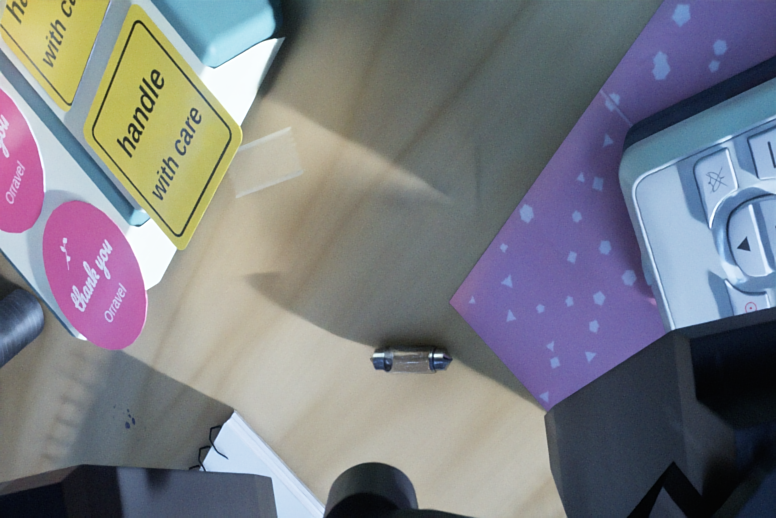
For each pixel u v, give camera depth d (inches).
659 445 4.17
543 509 11.33
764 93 7.43
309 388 12.16
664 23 8.45
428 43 9.52
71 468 3.93
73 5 8.71
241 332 12.28
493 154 9.71
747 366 3.58
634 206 8.08
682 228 7.97
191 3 8.38
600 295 9.83
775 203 7.53
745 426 3.19
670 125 8.12
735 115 7.53
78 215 9.78
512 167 9.68
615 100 8.93
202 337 12.62
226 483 5.66
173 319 12.72
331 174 10.67
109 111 9.02
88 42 8.81
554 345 10.32
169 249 11.54
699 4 8.26
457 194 10.08
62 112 9.33
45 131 9.54
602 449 5.07
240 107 10.17
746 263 7.83
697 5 8.27
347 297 11.29
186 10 8.35
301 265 11.39
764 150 7.40
